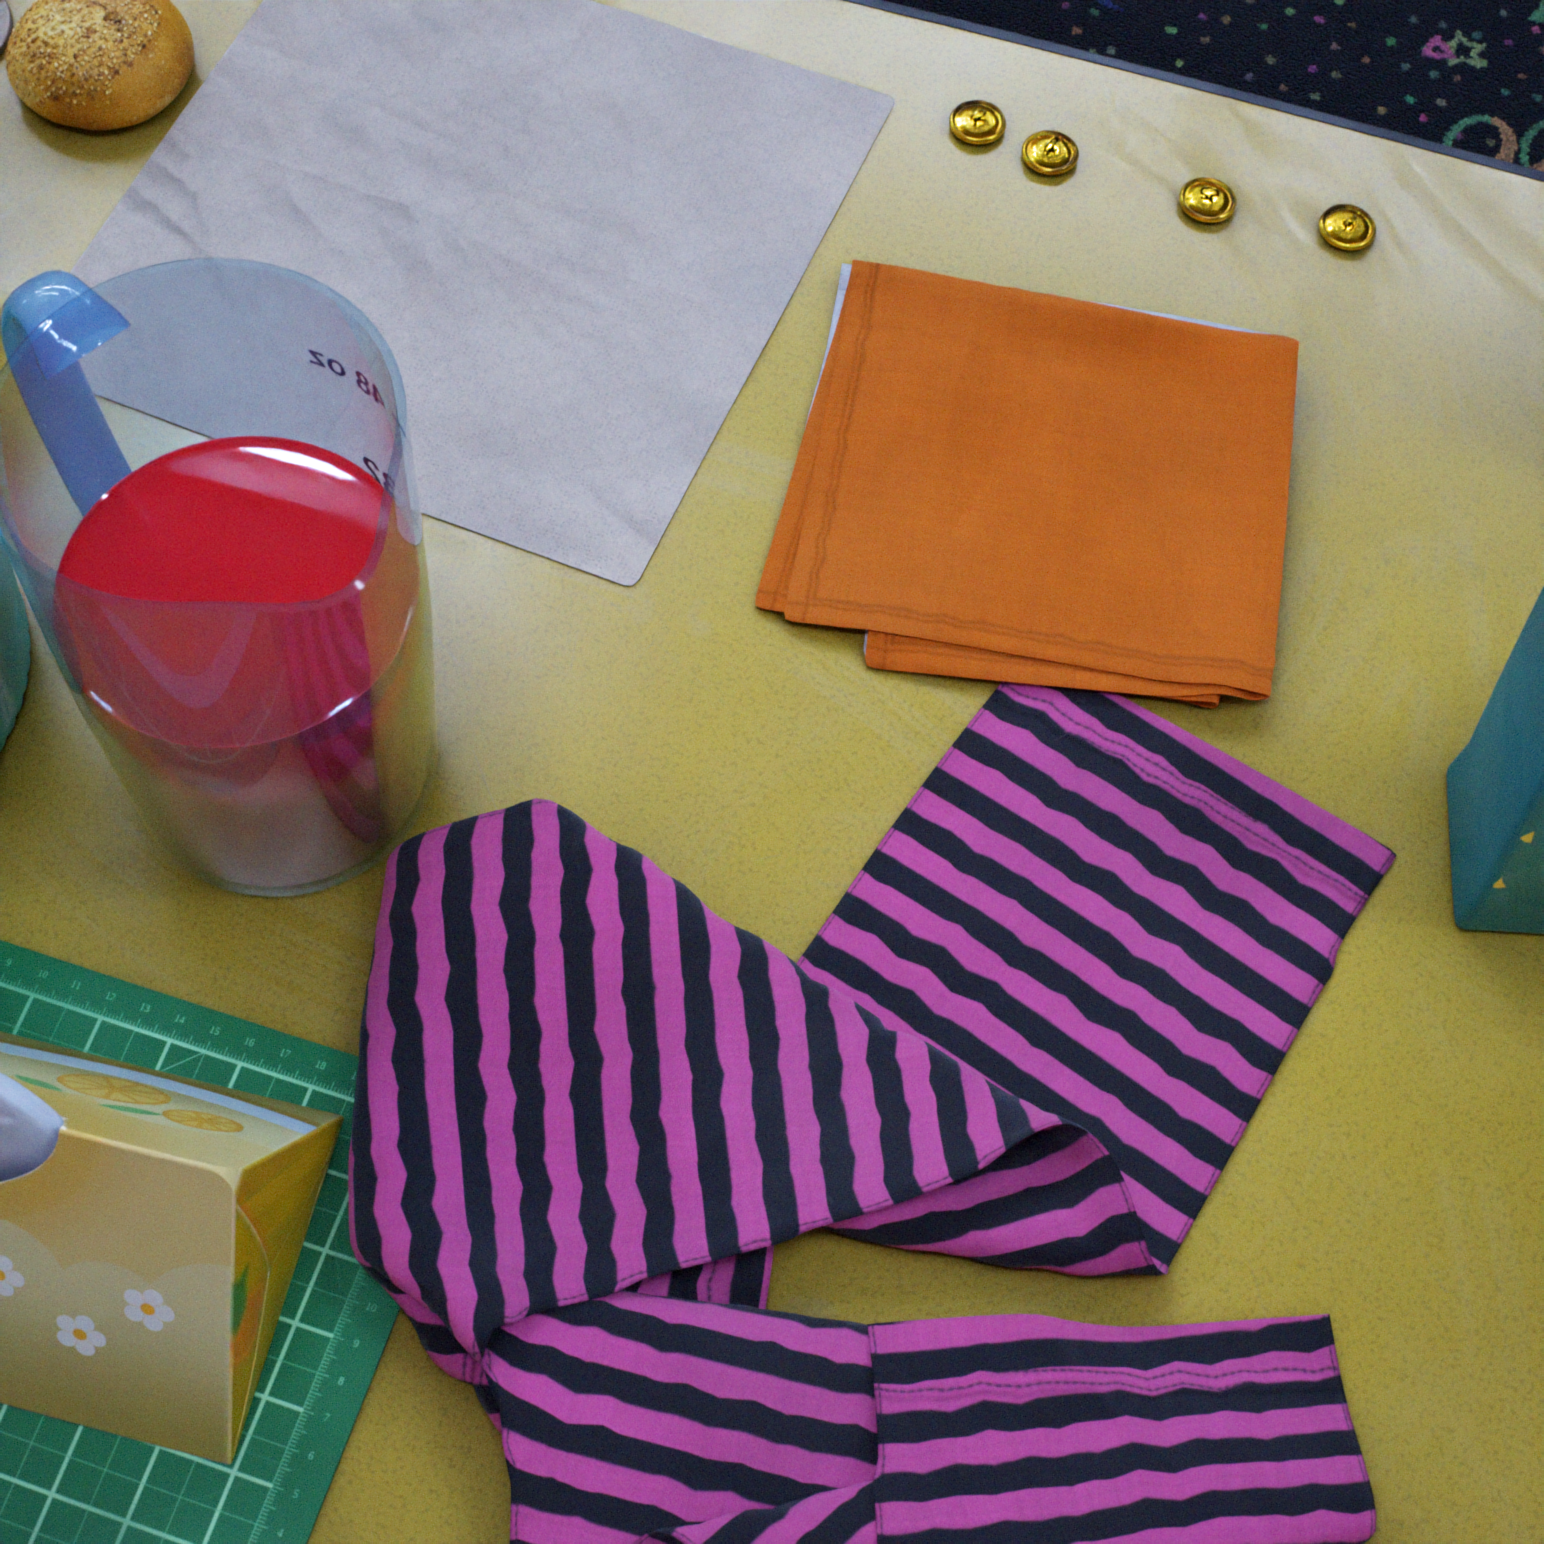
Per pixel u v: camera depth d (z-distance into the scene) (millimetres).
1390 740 956
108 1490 822
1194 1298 857
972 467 1000
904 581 976
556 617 978
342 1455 831
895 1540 799
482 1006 885
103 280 1051
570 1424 818
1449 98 2085
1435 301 1051
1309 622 979
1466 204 1076
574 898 901
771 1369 833
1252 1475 811
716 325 1041
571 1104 876
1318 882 926
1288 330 1043
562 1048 885
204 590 848
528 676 966
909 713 960
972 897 922
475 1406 839
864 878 926
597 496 1002
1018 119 1094
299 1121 855
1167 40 2110
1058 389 1018
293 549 856
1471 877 907
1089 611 970
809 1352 836
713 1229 848
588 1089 878
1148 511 991
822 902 924
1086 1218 845
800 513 996
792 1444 826
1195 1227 869
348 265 1054
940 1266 862
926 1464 812
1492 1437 835
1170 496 995
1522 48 2112
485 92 1097
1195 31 2115
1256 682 951
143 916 919
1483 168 1085
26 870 927
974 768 947
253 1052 893
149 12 1079
